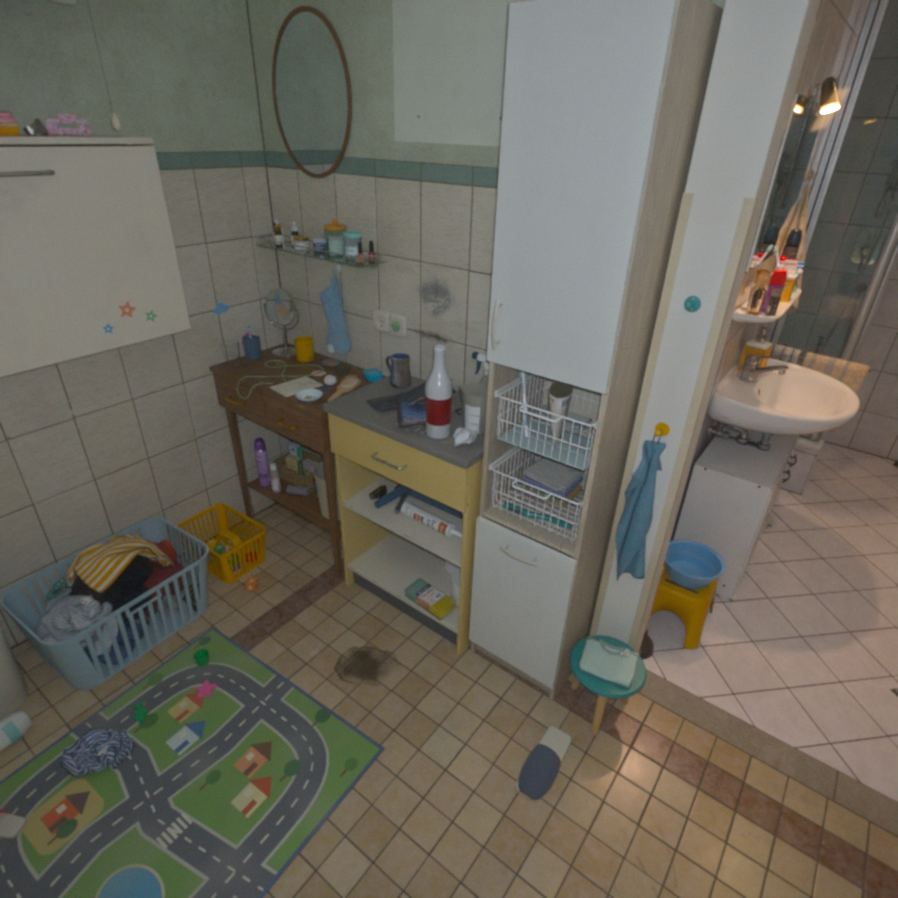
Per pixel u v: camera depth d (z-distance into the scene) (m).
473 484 1.717
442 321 1.994
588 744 1.778
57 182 1.550
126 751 1.691
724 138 1.197
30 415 1.847
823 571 2.517
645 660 2.066
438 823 1.564
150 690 1.897
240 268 2.284
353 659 2.033
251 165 2.183
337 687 1.934
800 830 1.573
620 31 1.040
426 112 1.721
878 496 3.059
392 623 2.187
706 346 1.378
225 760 1.697
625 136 1.101
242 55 2.025
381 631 2.151
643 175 1.108
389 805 1.602
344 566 2.315
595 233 1.208
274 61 1.989
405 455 1.793
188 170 2.001
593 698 1.922
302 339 2.397
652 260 1.301
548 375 1.412
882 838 1.561
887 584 2.455
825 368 2.497
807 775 1.710
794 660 2.084
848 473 3.261
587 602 1.859
